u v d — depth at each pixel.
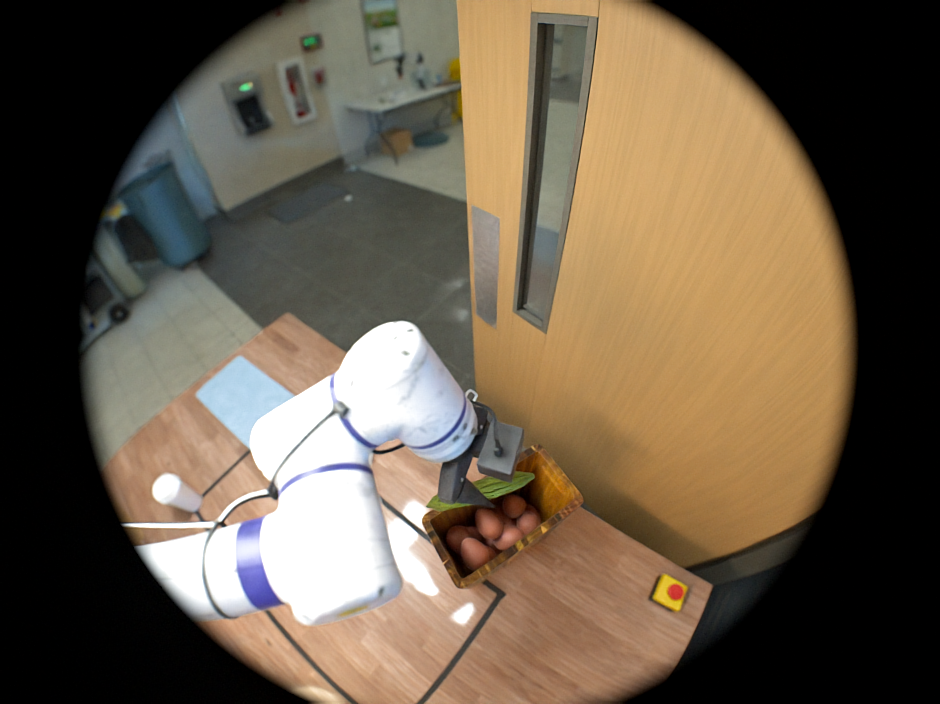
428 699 0.673
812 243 0.376
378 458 1.088
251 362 1.377
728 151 0.404
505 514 0.850
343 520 0.290
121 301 2.630
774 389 0.524
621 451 0.976
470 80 0.661
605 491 1.179
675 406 0.727
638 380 0.775
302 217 3.641
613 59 0.445
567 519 0.942
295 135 3.862
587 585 0.828
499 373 1.316
